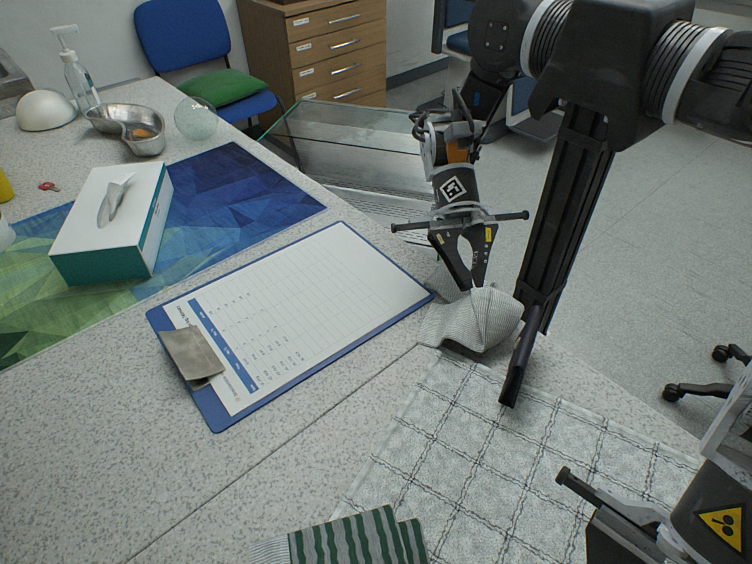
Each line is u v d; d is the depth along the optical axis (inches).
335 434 19.28
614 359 64.87
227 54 98.79
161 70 88.00
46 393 20.98
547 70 22.66
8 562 16.00
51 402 20.63
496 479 17.64
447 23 102.78
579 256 80.68
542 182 97.85
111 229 25.67
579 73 21.49
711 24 115.46
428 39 135.03
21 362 22.22
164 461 18.57
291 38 86.44
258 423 19.71
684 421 57.83
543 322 33.94
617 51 19.78
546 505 16.91
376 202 90.63
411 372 21.43
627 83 20.05
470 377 20.97
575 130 24.00
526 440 18.74
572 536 16.14
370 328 23.17
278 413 20.04
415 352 22.25
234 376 21.26
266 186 33.01
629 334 68.02
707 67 19.10
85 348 22.81
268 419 19.84
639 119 20.68
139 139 38.66
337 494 17.52
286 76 92.42
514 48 23.88
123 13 82.57
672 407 59.28
